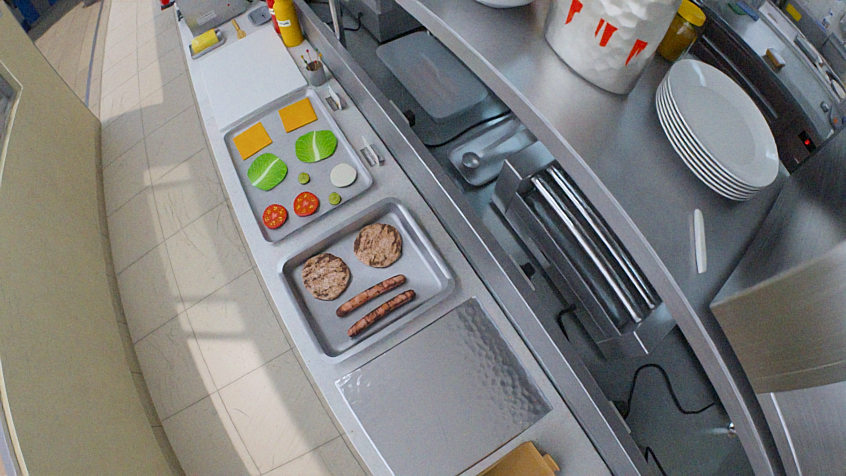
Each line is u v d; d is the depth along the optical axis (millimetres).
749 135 331
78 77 2459
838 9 1491
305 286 796
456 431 695
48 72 1444
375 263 815
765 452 223
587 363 724
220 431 1427
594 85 393
